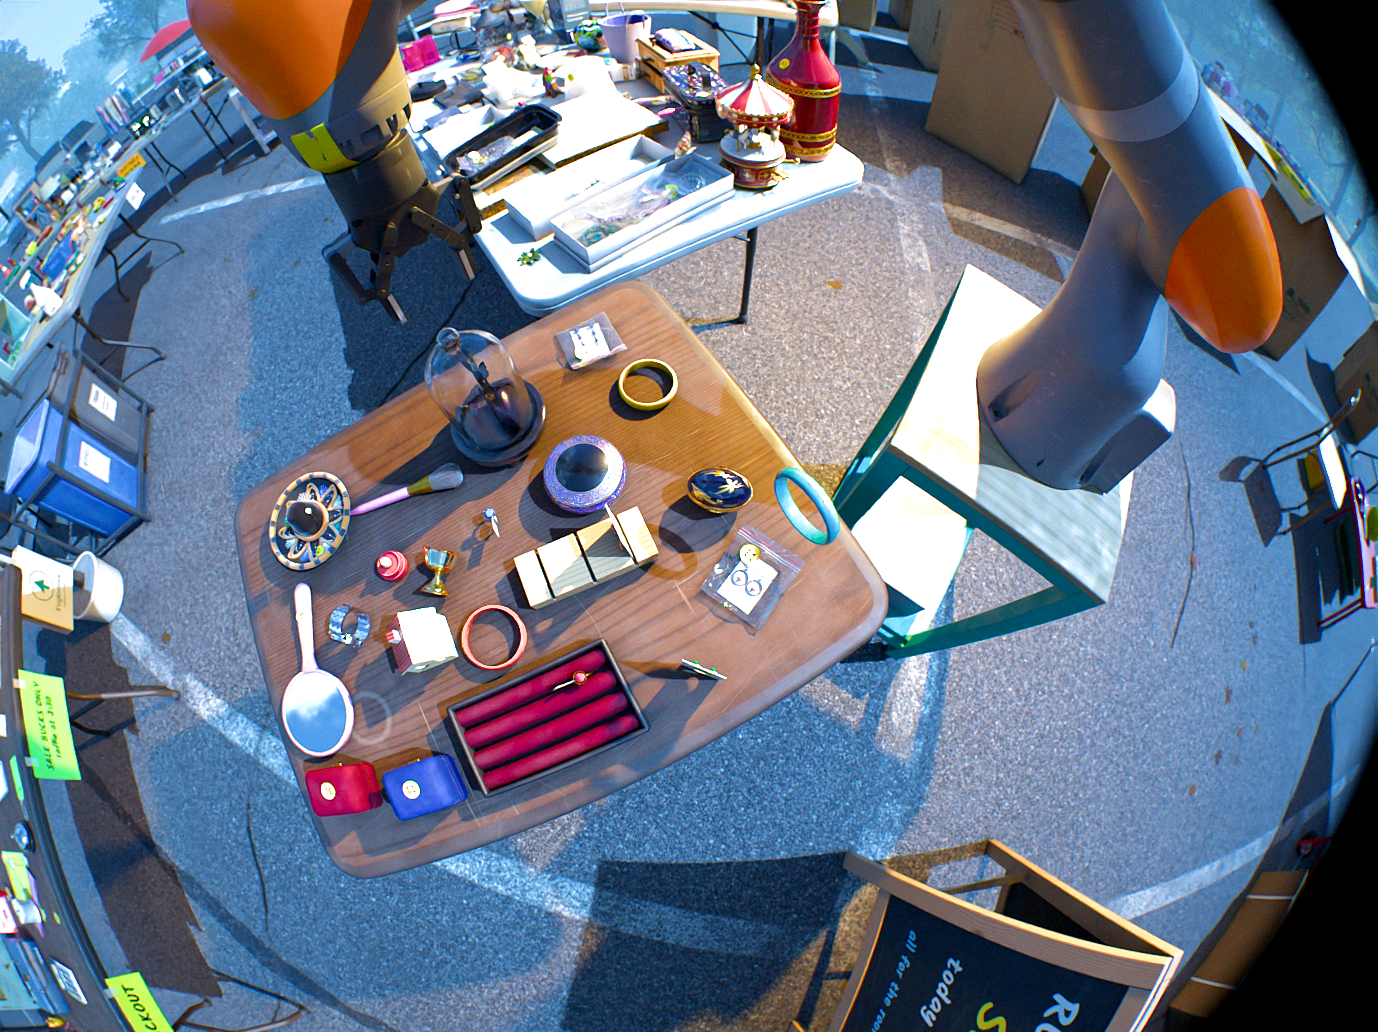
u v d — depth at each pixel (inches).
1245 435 38.37
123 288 108.85
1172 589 36.01
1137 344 12.03
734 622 20.59
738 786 40.97
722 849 38.47
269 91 8.60
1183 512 39.11
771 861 37.05
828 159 32.59
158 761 48.37
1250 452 36.95
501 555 23.49
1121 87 4.54
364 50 8.89
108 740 50.29
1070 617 39.70
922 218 66.72
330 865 41.47
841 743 40.83
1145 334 11.77
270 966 34.59
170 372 81.37
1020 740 36.01
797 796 39.47
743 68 95.73
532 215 33.35
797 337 60.19
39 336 53.31
